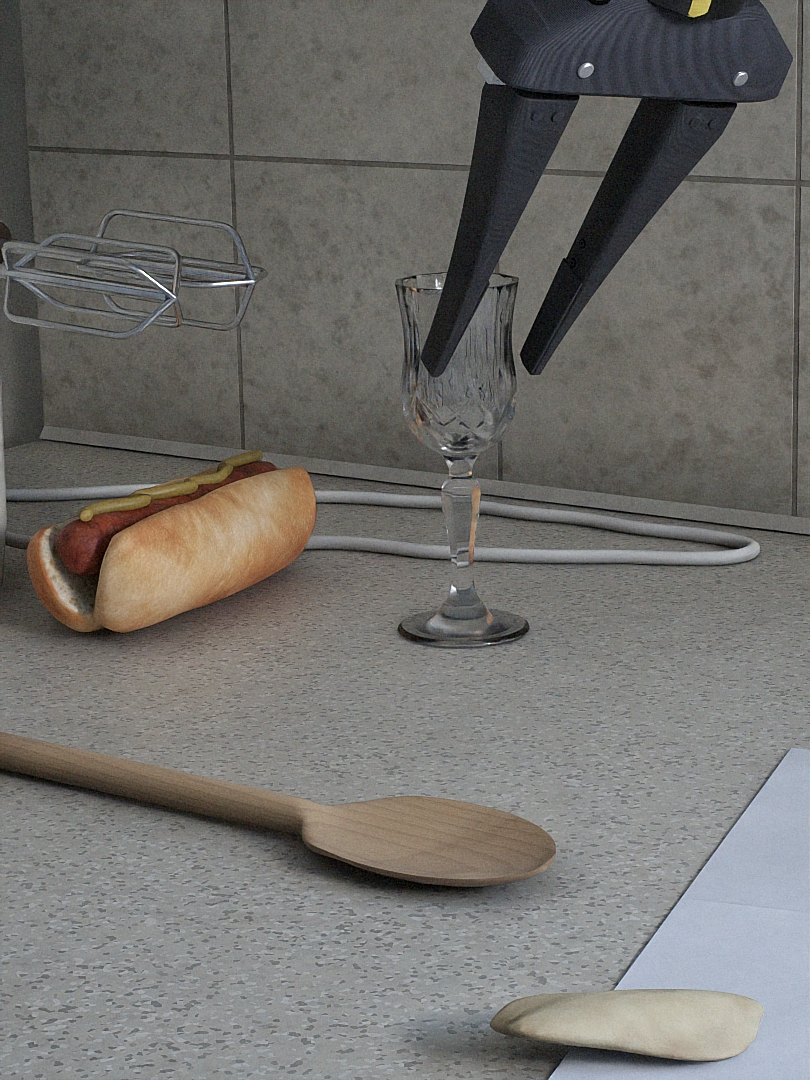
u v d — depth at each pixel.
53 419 1.394
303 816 0.793
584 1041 0.631
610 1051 0.649
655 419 1.189
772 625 1.018
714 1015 0.646
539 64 0.857
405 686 0.952
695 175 1.152
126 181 1.332
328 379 1.287
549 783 0.846
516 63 0.857
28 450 1.371
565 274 0.969
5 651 1.008
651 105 0.923
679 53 0.879
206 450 1.337
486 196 0.908
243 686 0.956
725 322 1.159
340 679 0.962
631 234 0.951
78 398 1.381
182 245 1.320
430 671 0.969
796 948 0.709
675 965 0.700
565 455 1.220
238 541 1.043
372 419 1.278
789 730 0.892
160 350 1.343
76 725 0.916
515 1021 0.635
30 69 1.351
